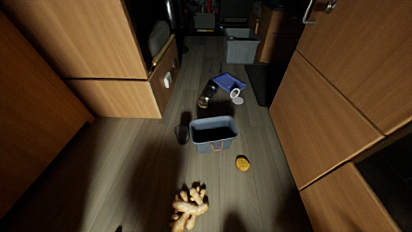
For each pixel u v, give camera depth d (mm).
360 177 301
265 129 799
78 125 734
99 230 488
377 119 271
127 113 839
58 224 500
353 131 316
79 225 498
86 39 541
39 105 566
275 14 1096
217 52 1564
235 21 1931
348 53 333
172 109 917
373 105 279
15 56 493
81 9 472
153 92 726
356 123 310
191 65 1348
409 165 226
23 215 519
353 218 311
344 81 342
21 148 516
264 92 1034
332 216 364
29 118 536
